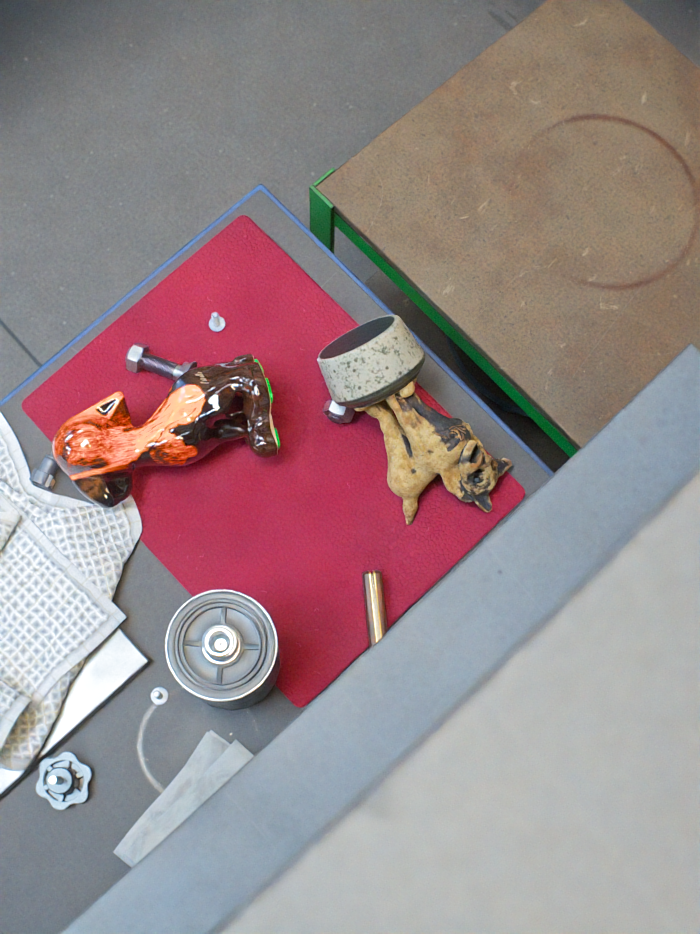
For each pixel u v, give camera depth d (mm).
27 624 994
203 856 553
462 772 235
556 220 1140
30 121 2116
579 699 238
